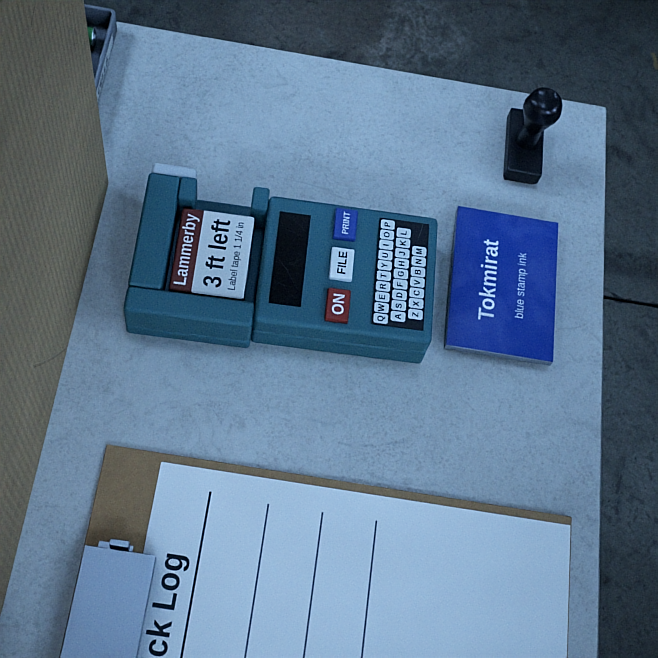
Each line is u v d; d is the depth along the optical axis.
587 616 0.697
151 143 0.808
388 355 0.747
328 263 0.737
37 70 0.534
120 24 0.851
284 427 0.727
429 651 0.673
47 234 0.615
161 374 0.733
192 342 0.745
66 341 0.725
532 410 0.753
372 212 0.758
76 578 0.671
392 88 0.854
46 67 0.551
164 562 0.677
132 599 0.656
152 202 0.742
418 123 0.843
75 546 0.679
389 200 0.811
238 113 0.828
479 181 0.827
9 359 0.573
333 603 0.678
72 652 0.639
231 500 0.698
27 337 0.607
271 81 0.844
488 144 0.842
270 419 0.728
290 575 0.683
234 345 0.743
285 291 0.724
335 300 0.721
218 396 0.731
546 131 0.854
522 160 0.819
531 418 0.750
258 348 0.749
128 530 0.684
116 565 0.663
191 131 0.817
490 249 0.788
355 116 0.839
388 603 0.682
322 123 0.833
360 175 0.817
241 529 0.691
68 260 0.688
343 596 0.681
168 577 0.674
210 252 0.737
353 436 0.730
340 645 0.668
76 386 0.722
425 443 0.733
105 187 0.779
